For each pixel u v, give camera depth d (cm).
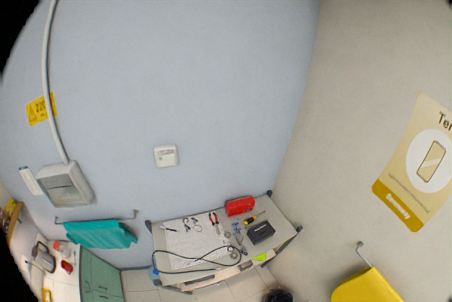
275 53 54.9
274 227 86.9
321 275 69.3
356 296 34.4
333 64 54.0
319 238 74.4
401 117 31.8
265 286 117.5
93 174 41.7
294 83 68.9
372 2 20.9
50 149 22.8
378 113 40.9
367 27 30.8
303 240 87.3
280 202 108.4
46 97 13.7
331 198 67.3
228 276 87.4
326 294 61.3
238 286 115.7
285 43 53.6
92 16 13.1
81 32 13.9
